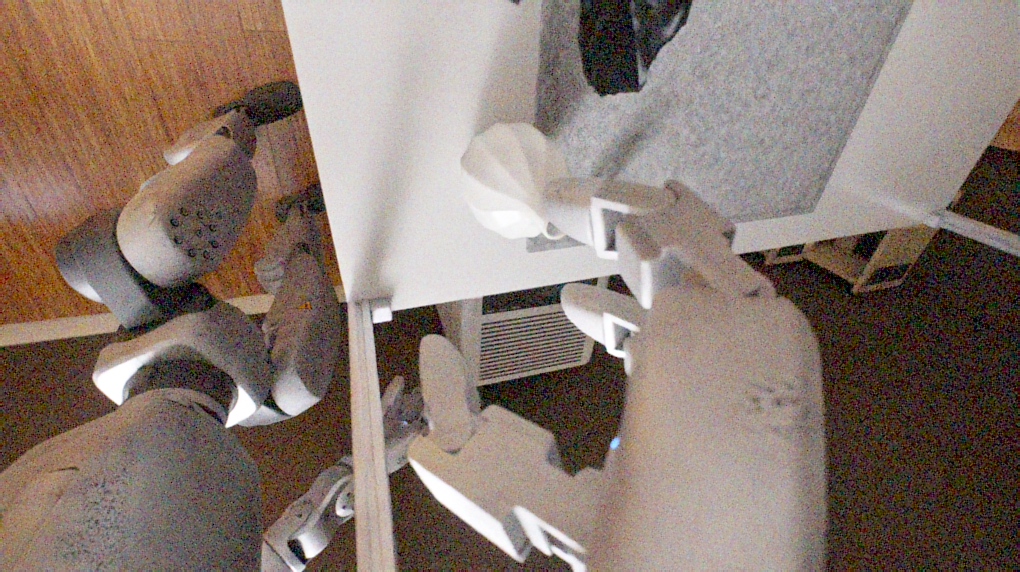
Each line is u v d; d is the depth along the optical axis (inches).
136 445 11.22
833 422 37.40
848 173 21.49
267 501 28.59
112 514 9.70
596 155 16.13
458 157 14.64
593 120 15.31
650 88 15.34
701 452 2.99
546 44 13.40
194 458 12.56
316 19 11.36
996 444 36.45
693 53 15.13
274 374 21.11
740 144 18.05
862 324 50.33
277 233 35.27
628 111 15.56
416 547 26.74
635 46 7.16
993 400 40.93
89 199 37.32
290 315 24.19
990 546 29.02
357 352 14.00
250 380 17.73
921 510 30.93
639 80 7.74
